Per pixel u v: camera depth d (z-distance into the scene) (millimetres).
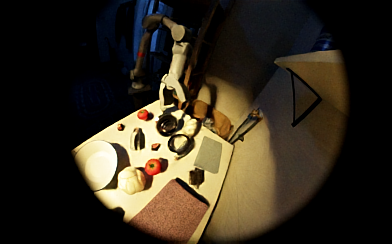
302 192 86
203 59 924
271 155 258
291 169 152
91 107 798
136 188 144
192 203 177
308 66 89
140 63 436
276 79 578
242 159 422
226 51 784
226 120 979
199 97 1177
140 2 883
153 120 389
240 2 510
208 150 375
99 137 204
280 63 200
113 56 1801
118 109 1057
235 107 1003
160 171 242
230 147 441
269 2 411
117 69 1731
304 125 191
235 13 579
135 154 244
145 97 616
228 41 732
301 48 356
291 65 148
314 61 67
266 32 552
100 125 746
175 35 273
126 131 286
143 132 322
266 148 309
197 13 704
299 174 122
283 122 299
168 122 355
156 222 102
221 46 781
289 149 200
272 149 273
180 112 504
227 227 147
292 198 95
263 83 755
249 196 204
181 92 294
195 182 237
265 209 125
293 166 152
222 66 870
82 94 801
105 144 185
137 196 150
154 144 294
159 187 200
